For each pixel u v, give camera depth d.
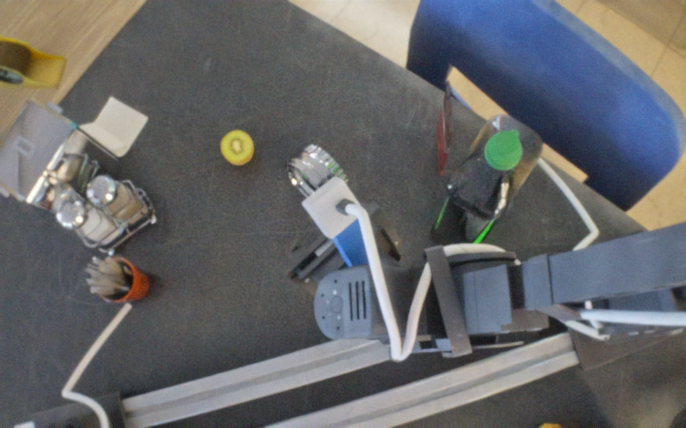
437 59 0.890
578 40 0.689
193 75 0.787
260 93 0.773
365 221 0.401
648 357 0.658
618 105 0.703
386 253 0.533
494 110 1.532
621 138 0.728
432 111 0.751
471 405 0.661
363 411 0.629
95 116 0.783
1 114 0.795
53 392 0.693
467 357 0.674
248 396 0.640
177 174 0.752
